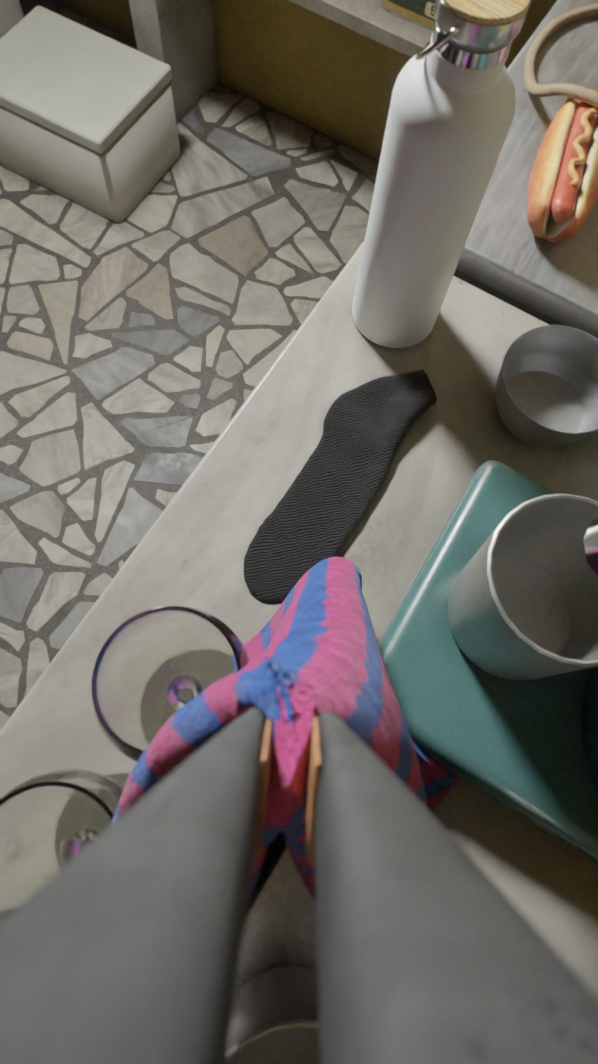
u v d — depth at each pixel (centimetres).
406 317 52.6
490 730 41.8
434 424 54.3
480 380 56.1
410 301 50.7
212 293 161.7
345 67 162.8
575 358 54.4
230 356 155.8
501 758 41.3
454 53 34.9
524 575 45.1
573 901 42.8
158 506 141.9
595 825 40.2
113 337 155.8
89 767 43.9
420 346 56.9
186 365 154.2
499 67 35.9
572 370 55.1
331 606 27.2
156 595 48.2
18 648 130.0
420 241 45.0
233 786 10.4
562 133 57.8
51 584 134.7
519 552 44.6
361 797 10.3
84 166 154.2
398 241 45.7
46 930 6.7
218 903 7.6
